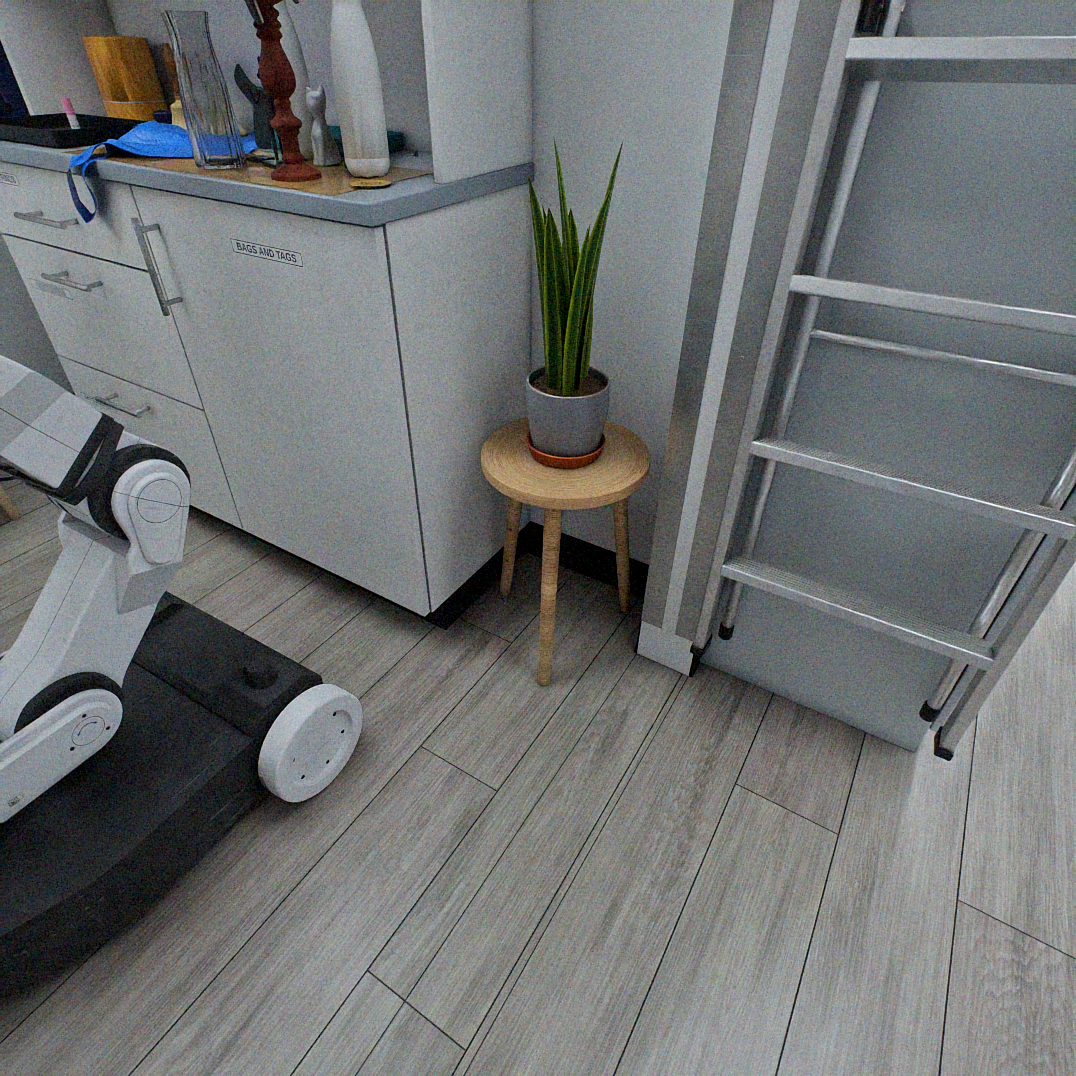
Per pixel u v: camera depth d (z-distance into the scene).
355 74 0.968
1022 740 1.287
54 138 1.267
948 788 1.205
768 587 1.087
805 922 1.023
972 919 1.029
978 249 0.822
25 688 0.935
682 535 1.227
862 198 0.858
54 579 0.985
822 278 0.826
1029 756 1.259
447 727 1.305
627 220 1.163
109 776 1.030
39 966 0.914
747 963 0.978
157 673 1.180
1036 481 0.918
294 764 1.113
